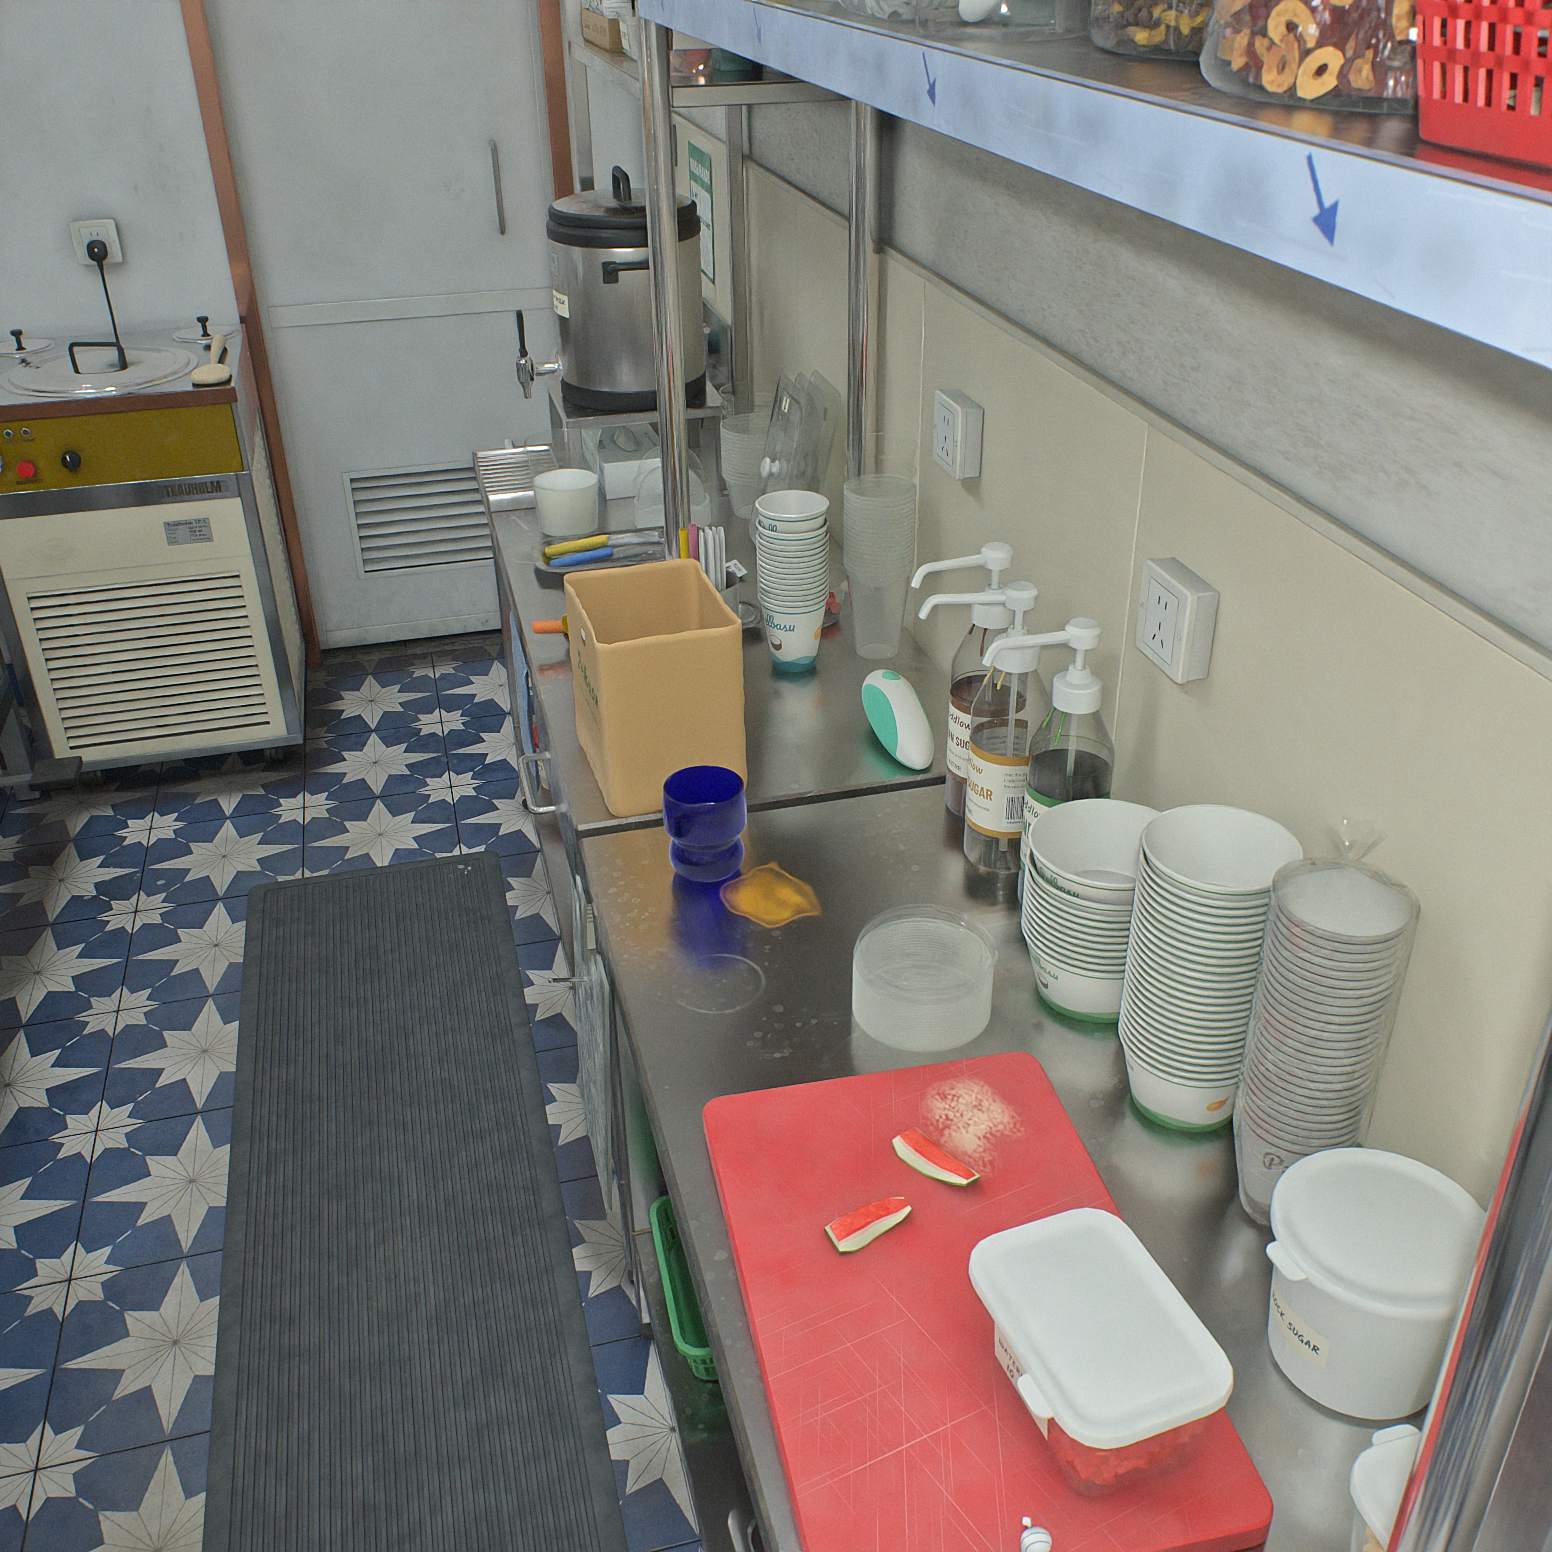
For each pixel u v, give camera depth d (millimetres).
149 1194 2228
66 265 3180
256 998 2612
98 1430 1887
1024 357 1617
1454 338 975
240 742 3210
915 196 1888
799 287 2435
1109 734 1453
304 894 2881
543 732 2019
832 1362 1038
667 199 1886
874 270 1997
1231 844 1220
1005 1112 1247
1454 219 494
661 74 1816
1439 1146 1097
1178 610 1301
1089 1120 1269
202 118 3109
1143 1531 929
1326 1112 1087
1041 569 1652
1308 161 565
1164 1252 1146
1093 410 1476
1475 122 525
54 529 2909
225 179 3172
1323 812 1183
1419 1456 616
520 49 3268
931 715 1889
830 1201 1165
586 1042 1654
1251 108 647
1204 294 1261
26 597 2958
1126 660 1480
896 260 1956
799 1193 1172
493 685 3639
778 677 1985
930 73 918
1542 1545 545
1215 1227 1166
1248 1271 1129
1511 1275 544
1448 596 1001
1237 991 1163
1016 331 1618
